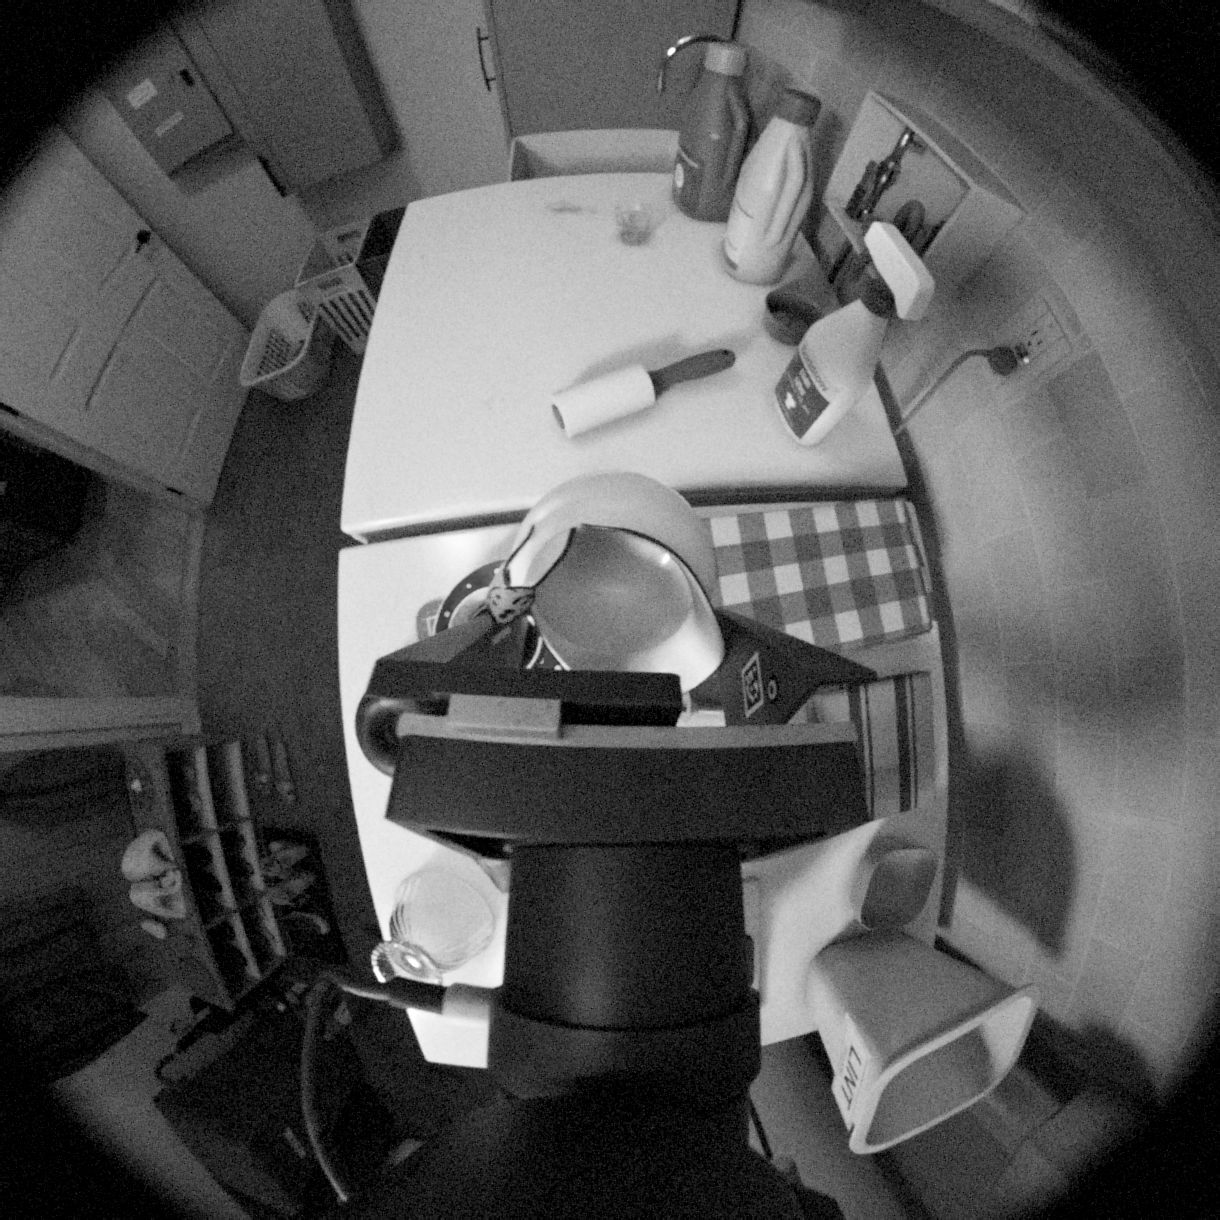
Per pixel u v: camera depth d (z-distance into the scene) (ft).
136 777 2.712
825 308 1.583
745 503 1.619
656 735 0.273
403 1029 3.799
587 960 0.195
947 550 1.549
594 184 1.702
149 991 1.945
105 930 1.807
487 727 0.257
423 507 1.416
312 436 4.916
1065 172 0.400
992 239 0.781
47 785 1.655
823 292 1.600
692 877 0.231
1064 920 0.752
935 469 1.541
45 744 1.865
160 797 2.743
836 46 0.839
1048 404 0.875
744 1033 0.175
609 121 2.351
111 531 4.717
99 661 4.381
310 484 4.814
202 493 4.504
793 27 0.959
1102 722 0.783
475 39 1.739
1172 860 0.419
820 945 1.212
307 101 1.616
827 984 1.023
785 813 0.237
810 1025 1.151
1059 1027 0.557
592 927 0.208
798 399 1.309
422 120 2.589
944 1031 0.577
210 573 4.632
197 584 4.601
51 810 1.638
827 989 1.005
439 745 0.260
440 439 1.453
